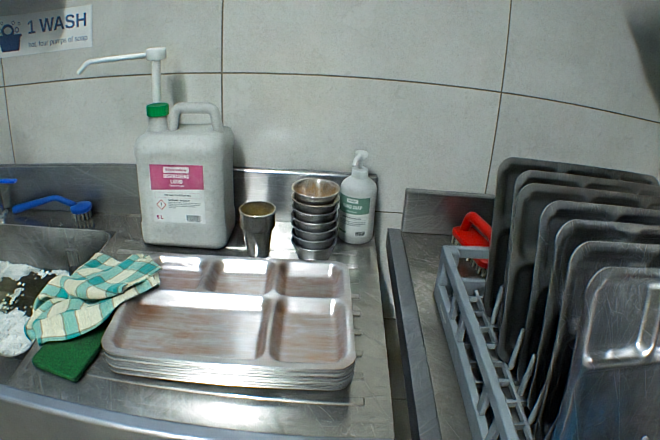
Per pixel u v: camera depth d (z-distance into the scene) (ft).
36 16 2.935
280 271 2.696
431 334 2.549
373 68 3.170
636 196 2.123
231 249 3.228
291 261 2.760
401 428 4.795
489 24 2.987
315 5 2.977
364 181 3.224
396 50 3.107
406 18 3.001
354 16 3.007
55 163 3.478
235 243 3.301
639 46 2.948
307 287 2.653
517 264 2.170
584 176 2.280
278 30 3.059
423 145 3.413
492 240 2.509
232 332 2.278
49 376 2.020
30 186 3.515
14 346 2.642
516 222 2.138
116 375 2.096
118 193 3.539
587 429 1.639
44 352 2.102
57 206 3.599
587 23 2.914
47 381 1.988
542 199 2.177
